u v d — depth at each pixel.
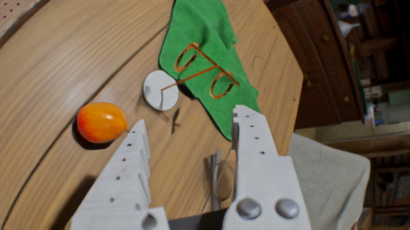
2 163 0.109
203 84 0.261
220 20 0.314
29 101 0.134
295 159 0.749
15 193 0.113
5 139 0.114
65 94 0.159
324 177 0.682
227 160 0.297
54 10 0.152
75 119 0.164
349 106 1.256
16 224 0.105
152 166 0.212
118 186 0.063
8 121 0.118
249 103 0.312
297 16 0.980
